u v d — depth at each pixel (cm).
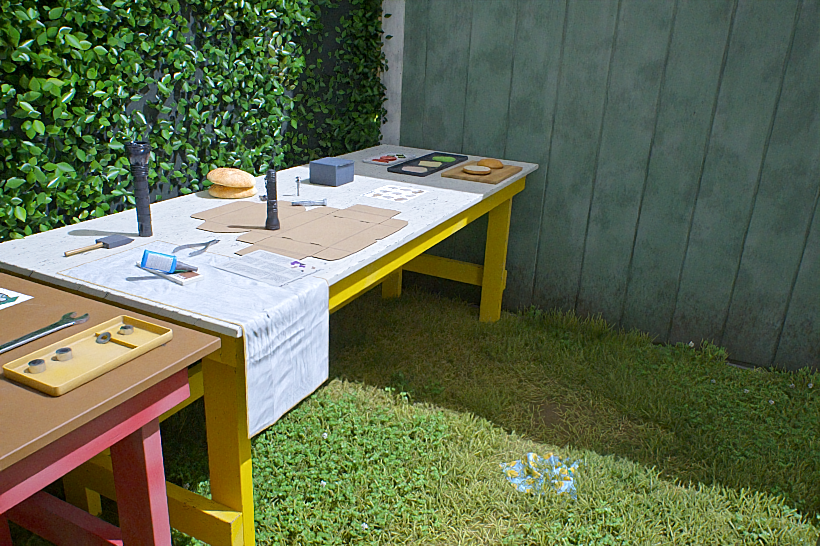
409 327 289.0
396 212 192.3
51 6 158.7
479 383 245.5
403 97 301.9
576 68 264.6
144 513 116.1
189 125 207.1
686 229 264.1
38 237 155.8
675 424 223.3
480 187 231.2
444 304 311.6
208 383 133.6
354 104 294.2
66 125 161.6
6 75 152.5
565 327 287.3
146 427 109.9
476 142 292.7
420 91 297.3
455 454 201.5
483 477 195.4
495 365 261.2
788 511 182.4
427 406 226.9
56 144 161.6
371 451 201.0
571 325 289.1
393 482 188.2
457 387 240.5
